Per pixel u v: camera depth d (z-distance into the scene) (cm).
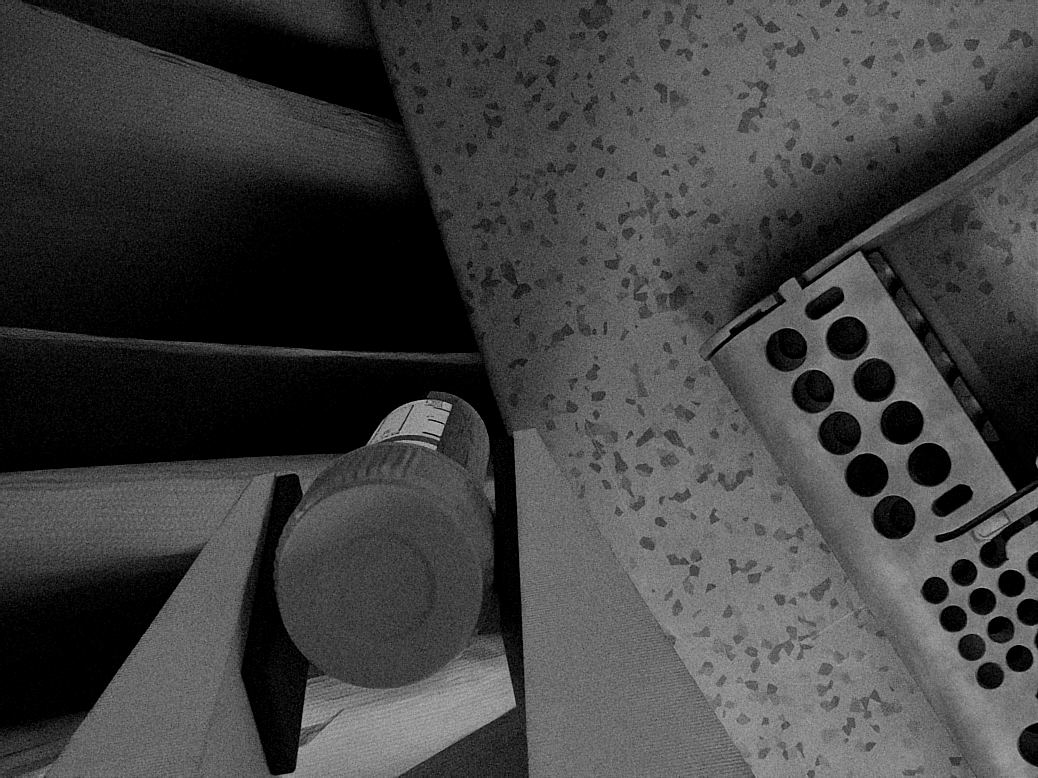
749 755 46.0
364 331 74.6
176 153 48.2
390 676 13.6
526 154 46.2
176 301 57.0
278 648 14.0
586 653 12.3
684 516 45.9
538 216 46.3
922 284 43.4
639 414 46.0
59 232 45.9
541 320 46.5
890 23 43.3
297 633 13.5
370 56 62.8
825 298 44.1
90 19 46.8
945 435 40.8
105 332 55.0
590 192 45.8
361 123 55.4
